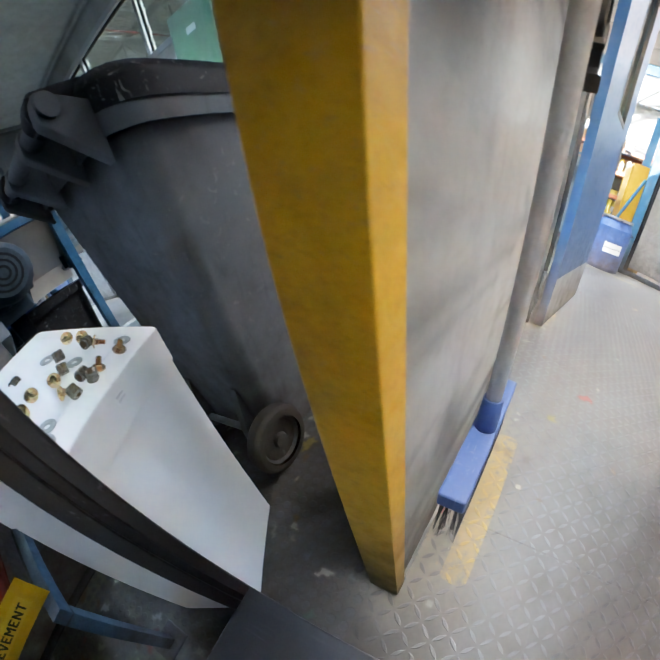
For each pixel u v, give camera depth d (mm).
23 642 257
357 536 439
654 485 816
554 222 797
